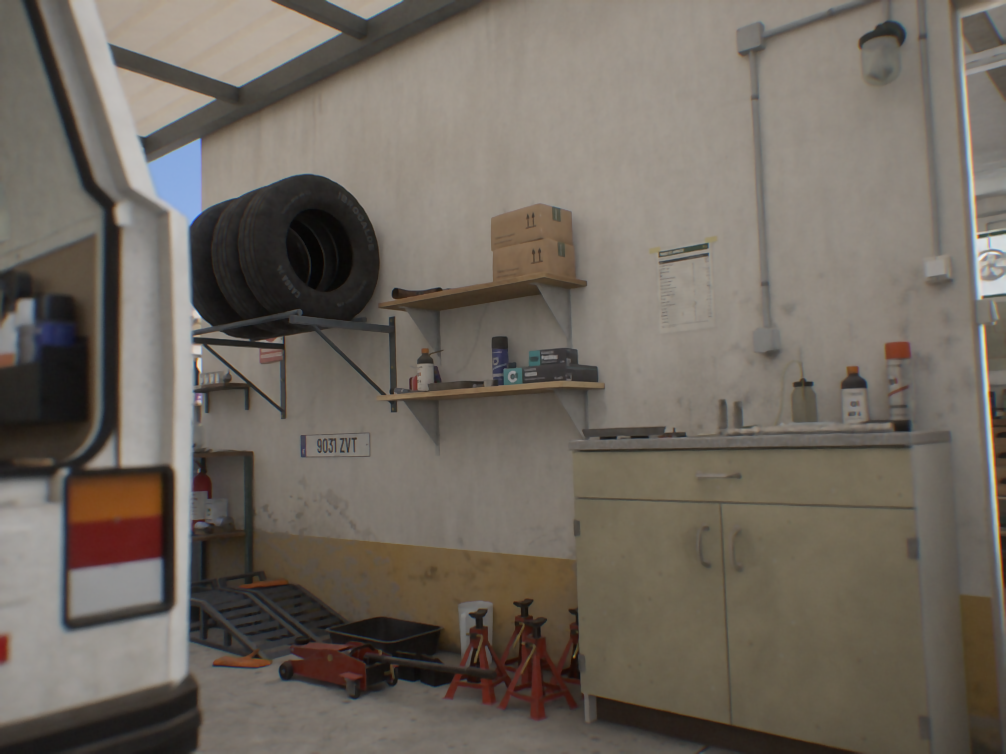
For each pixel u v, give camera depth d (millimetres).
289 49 4028
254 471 4406
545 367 2883
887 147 2395
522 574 3205
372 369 3821
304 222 3731
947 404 2270
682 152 2824
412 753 2335
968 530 2226
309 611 4056
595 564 2523
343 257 3812
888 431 2015
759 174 2621
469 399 3421
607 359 2990
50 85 1339
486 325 3375
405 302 3314
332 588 3948
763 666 2173
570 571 3060
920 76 2345
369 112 3901
